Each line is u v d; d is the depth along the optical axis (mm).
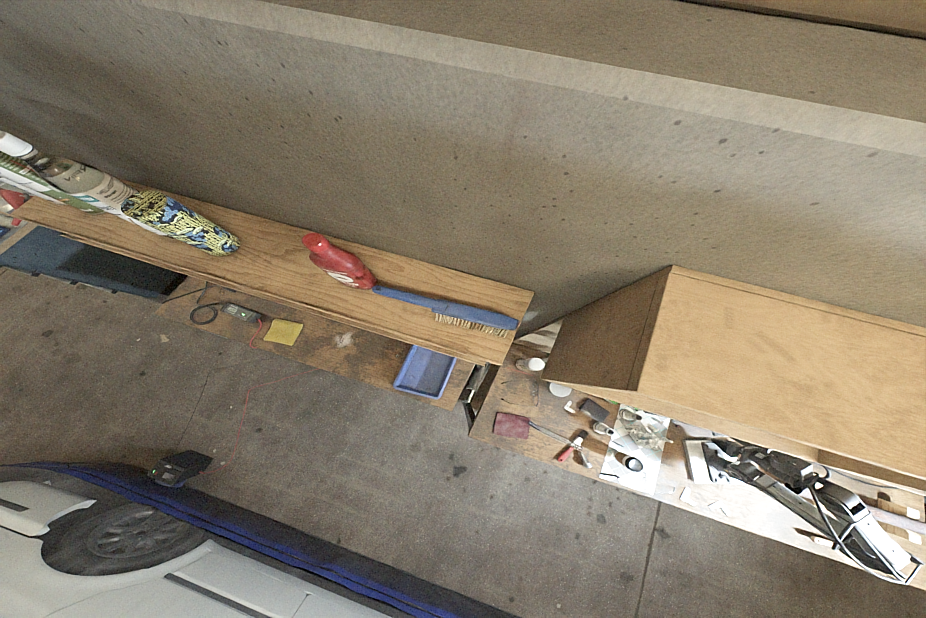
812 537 931
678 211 244
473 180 285
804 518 769
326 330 1220
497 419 1085
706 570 1620
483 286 544
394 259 565
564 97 180
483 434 1073
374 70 202
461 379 1147
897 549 644
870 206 189
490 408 1107
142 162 510
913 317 286
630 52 168
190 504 1494
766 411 263
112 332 2121
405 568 1619
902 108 151
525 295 537
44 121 464
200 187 545
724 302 302
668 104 167
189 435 1867
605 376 336
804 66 164
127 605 1073
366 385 1987
